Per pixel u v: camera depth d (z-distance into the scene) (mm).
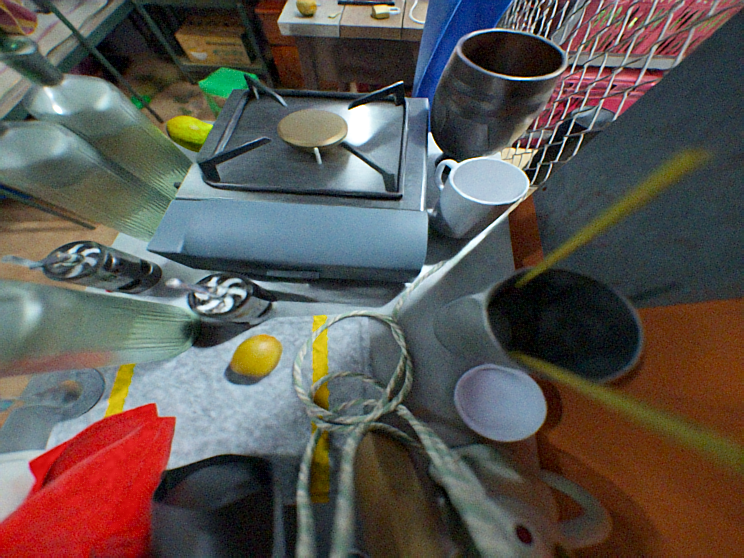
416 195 257
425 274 305
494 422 227
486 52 267
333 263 238
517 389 239
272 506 175
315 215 242
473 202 240
